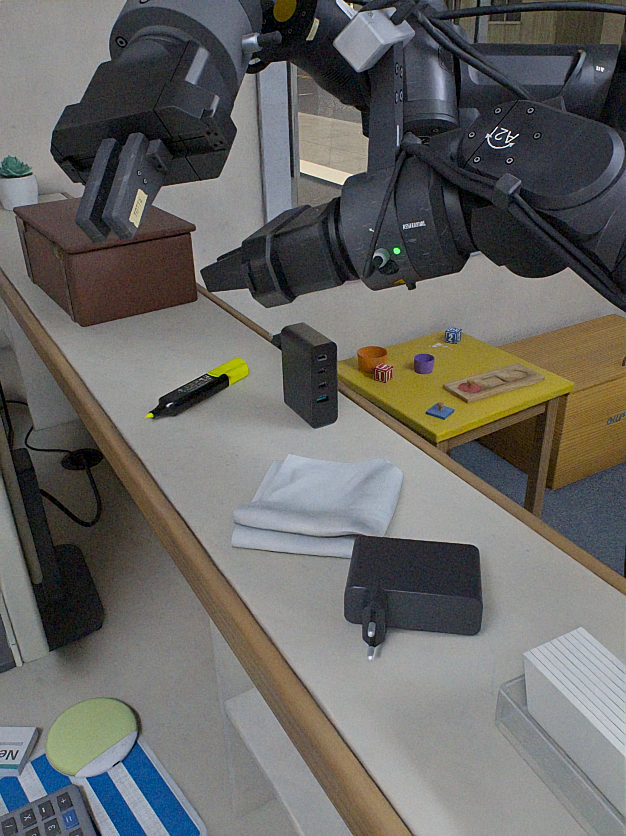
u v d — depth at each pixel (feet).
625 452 8.425
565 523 7.527
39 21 4.964
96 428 2.385
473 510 1.898
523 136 1.502
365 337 7.533
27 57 5.015
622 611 1.570
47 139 5.285
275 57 2.037
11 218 4.793
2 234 4.445
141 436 2.275
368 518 1.760
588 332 8.697
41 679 2.849
